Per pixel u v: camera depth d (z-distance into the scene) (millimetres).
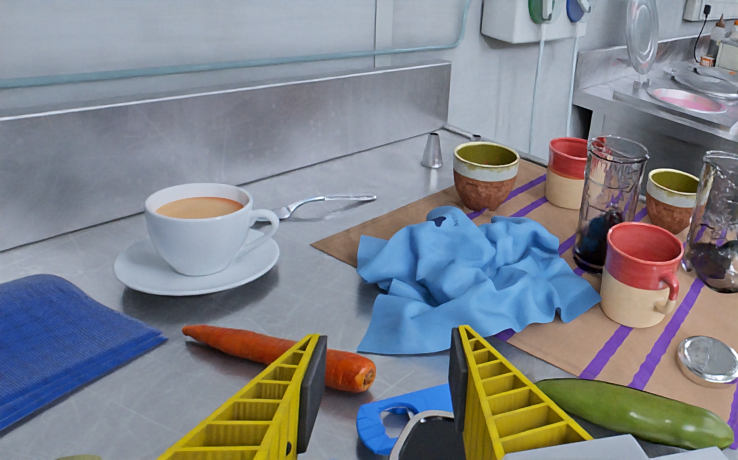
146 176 588
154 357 431
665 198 778
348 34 797
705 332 616
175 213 503
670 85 1738
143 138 575
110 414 381
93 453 355
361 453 394
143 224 577
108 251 528
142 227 572
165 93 593
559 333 560
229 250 513
